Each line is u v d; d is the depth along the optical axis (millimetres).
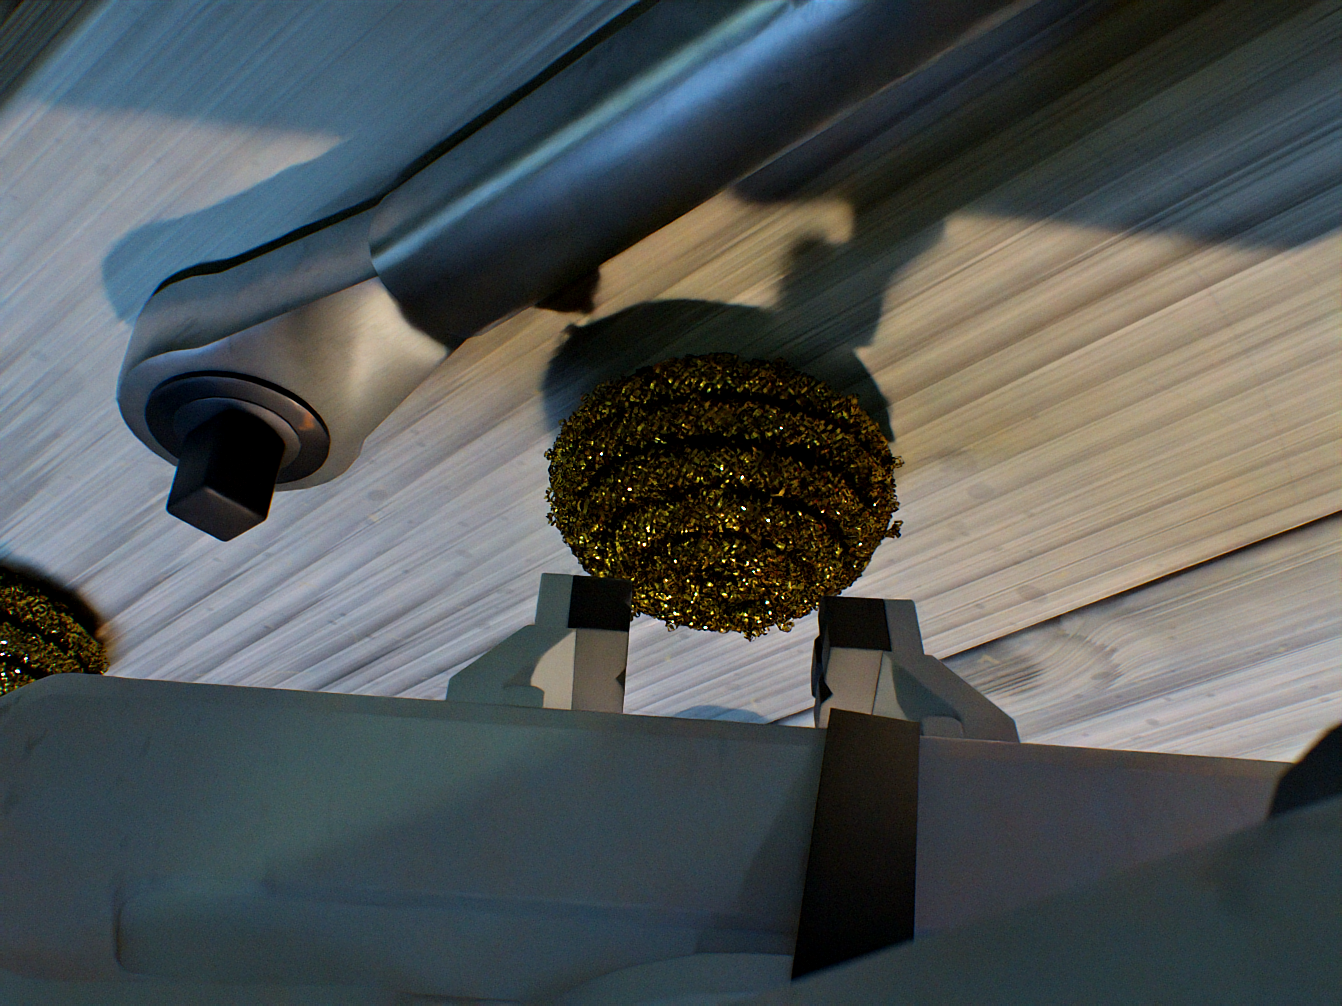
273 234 292
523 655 262
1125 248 277
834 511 300
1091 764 237
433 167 263
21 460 356
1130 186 266
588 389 320
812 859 203
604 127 238
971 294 290
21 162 283
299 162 277
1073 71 249
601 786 226
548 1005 188
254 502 293
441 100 264
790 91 227
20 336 321
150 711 231
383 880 209
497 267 260
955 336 299
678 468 294
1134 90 251
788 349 305
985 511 341
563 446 315
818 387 301
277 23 254
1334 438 313
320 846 213
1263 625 367
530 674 262
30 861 204
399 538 368
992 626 377
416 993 198
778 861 217
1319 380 300
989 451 325
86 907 201
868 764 228
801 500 296
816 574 308
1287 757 415
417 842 214
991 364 304
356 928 205
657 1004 180
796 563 305
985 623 376
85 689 234
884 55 221
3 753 219
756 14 221
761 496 297
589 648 273
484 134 255
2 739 221
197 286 294
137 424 306
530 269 260
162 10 254
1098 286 285
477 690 253
